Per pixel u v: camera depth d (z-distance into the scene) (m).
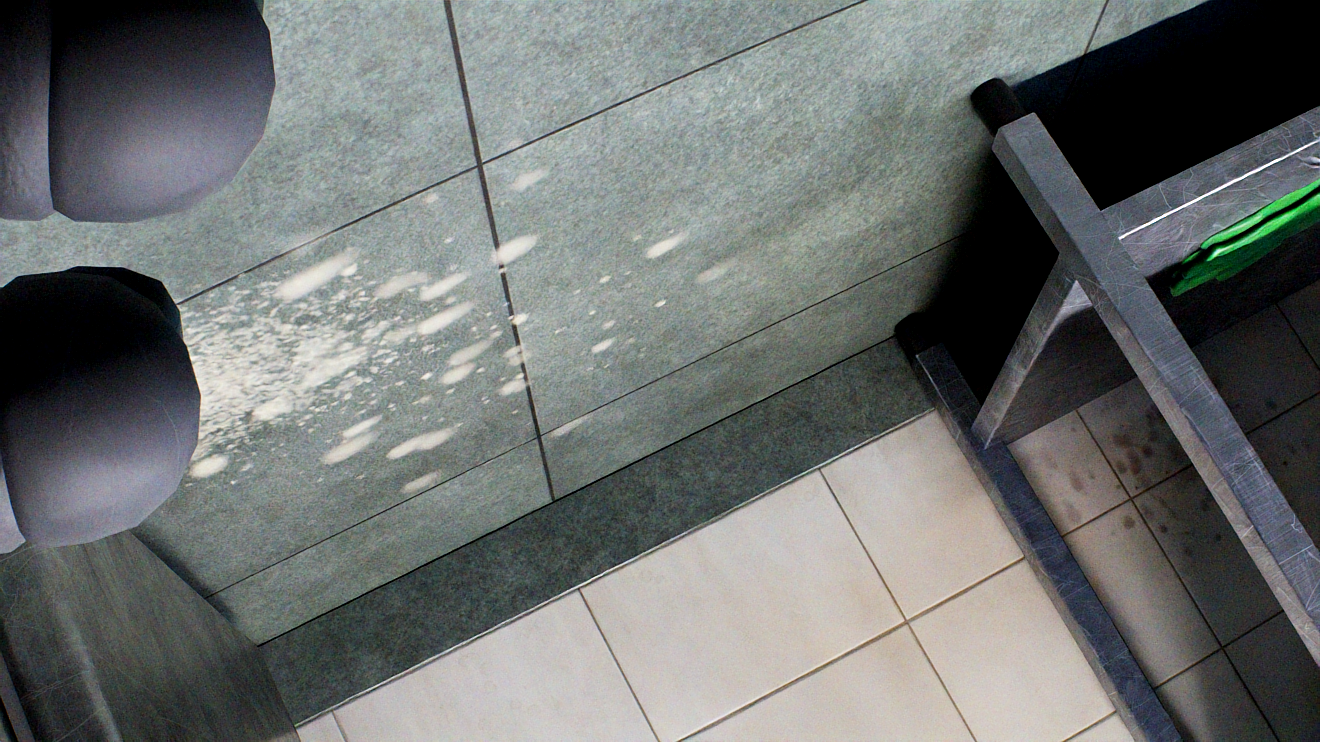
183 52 0.070
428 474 1.544
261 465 1.325
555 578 1.783
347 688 1.713
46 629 0.871
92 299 0.079
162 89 0.069
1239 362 1.961
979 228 1.750
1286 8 1.637
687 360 1.642
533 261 1.266
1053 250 1.962
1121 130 1.708
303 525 1.489
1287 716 1.805
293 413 1.273
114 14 0.068
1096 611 1.779
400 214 1.094
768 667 1.771
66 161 0.069
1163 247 1.466
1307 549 1.278
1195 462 1.329
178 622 1.202
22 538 0.079
